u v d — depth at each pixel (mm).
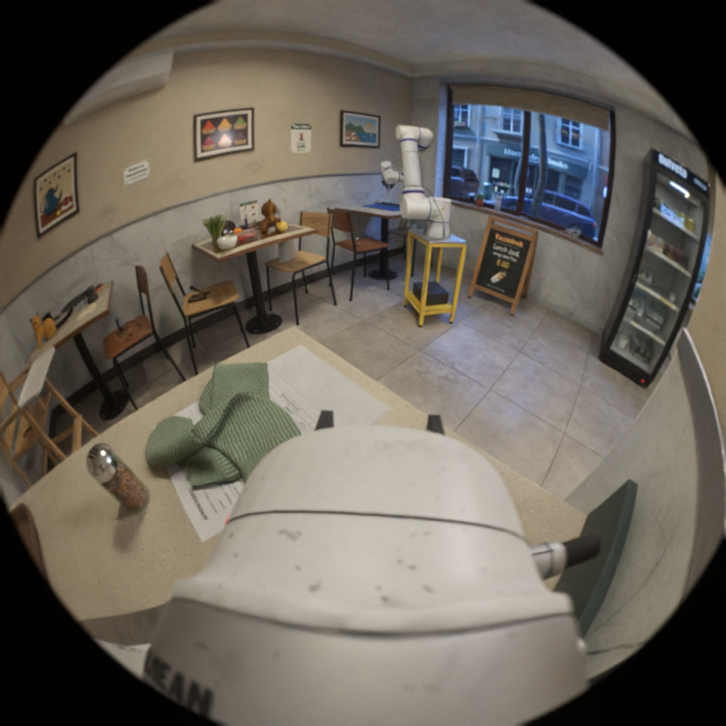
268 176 1945
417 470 54
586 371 1840
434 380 1756
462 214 2876
